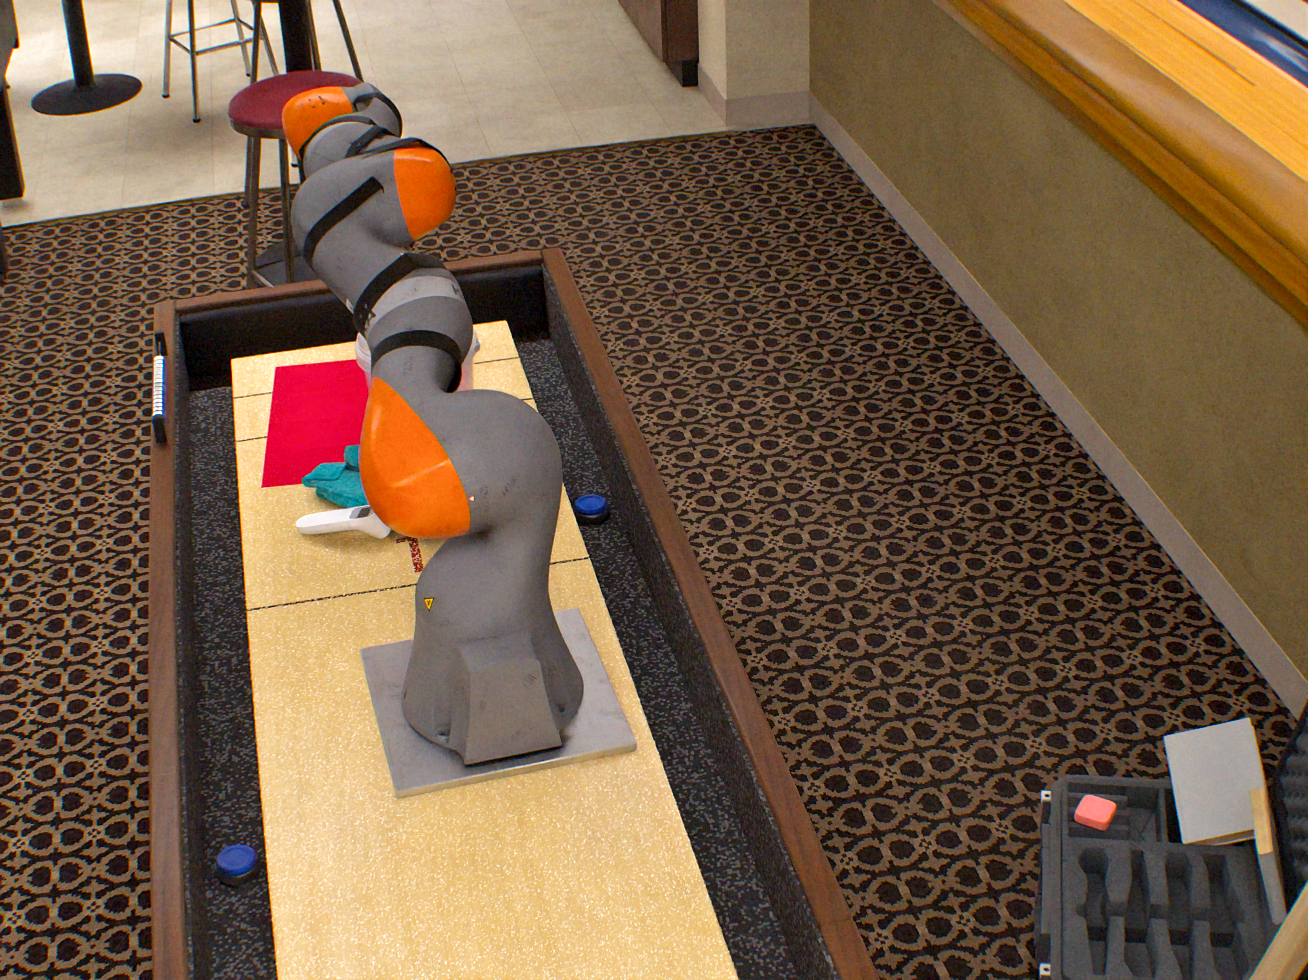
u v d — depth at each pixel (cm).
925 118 509.5
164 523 277.0
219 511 305.5
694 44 643.0
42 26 759.6
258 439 307.0
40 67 711.4
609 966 205.6
